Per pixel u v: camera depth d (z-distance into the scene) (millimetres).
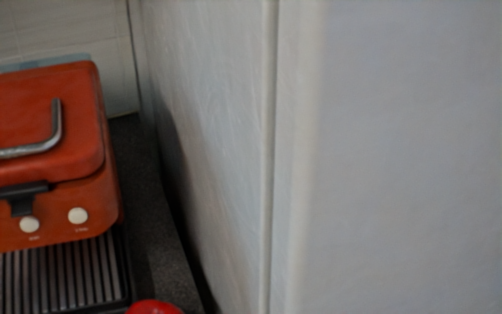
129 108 1117
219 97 570
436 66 376
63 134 648
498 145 444
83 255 825
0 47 966
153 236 915
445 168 441
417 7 343
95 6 976
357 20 337
